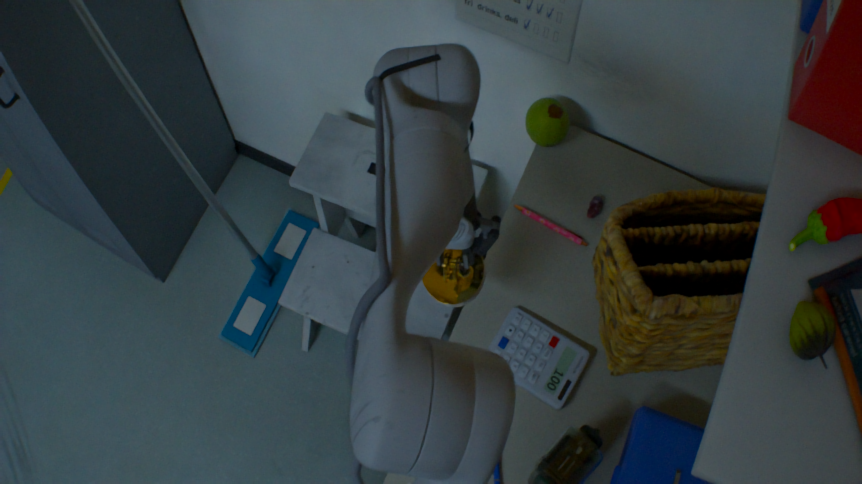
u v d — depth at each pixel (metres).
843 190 0.638
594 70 1.201
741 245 1.108
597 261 1.138
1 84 1.250
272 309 1.959
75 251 2.066
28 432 1.825
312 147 1.594
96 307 1.988
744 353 0.576
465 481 0.493
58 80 1.306
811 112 0.647
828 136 0.660
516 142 1.486
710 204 1.140
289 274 2.000
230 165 2.156
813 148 0.658
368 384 0.476
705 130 1.181
